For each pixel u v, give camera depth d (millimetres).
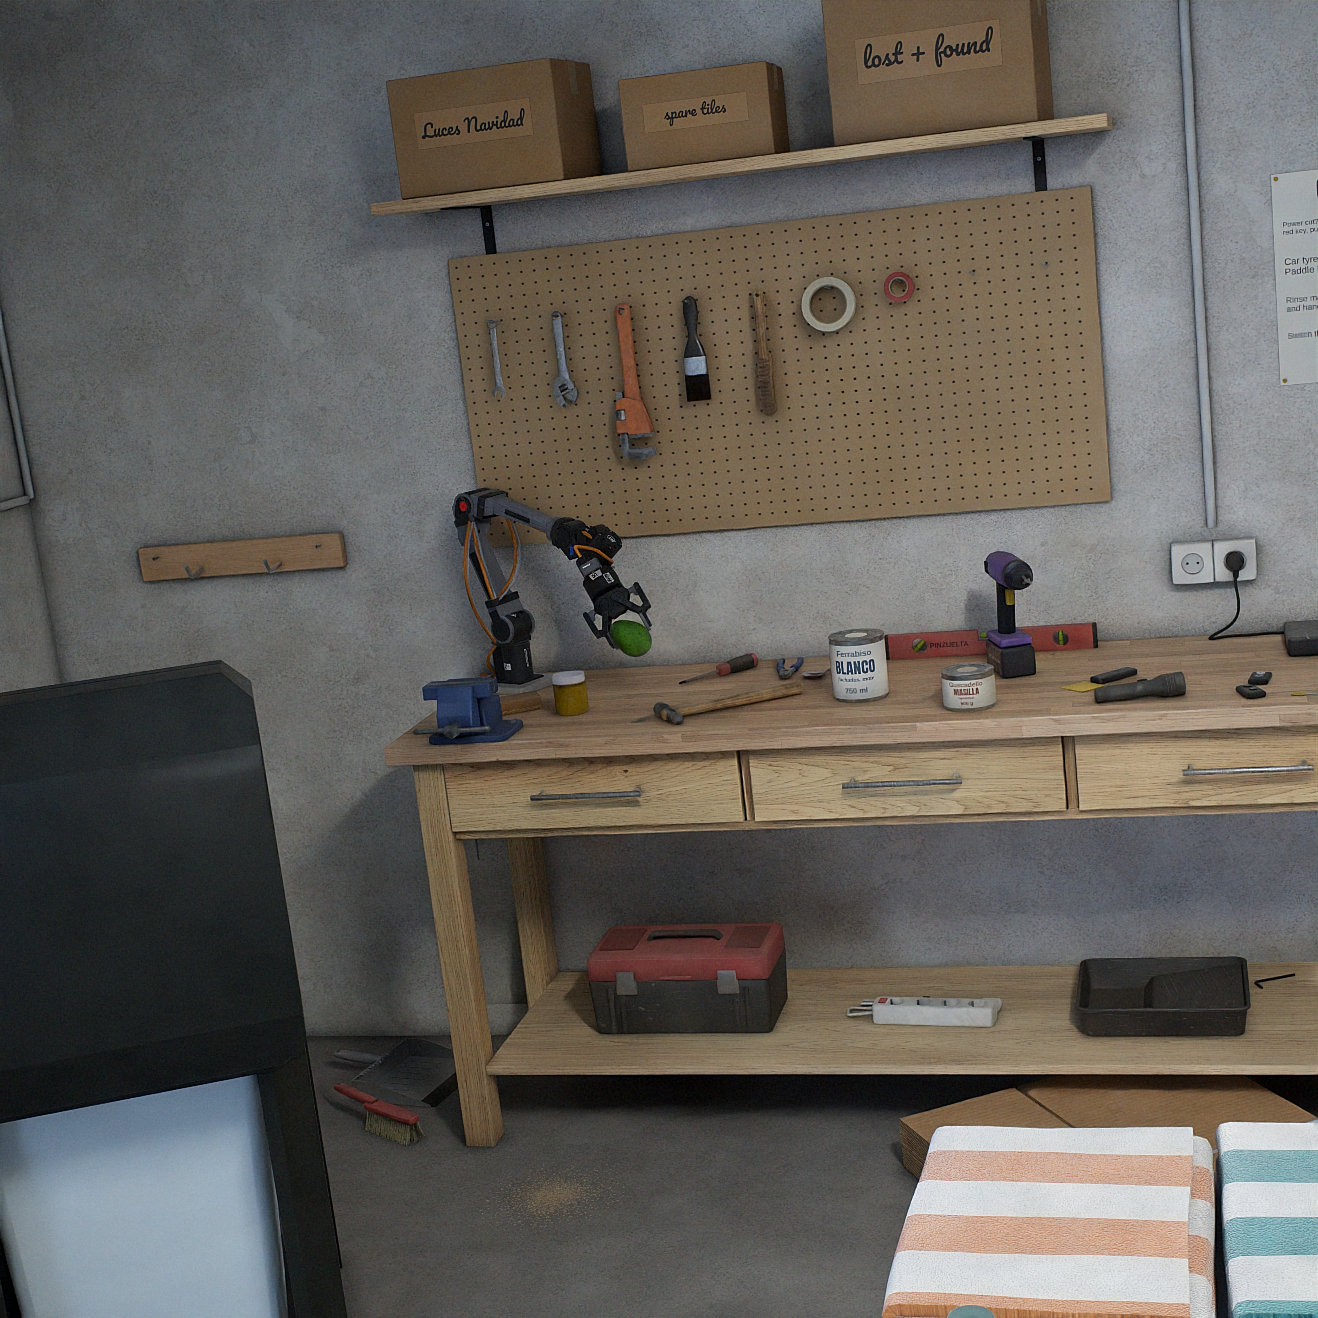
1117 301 4146
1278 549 4182
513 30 4319
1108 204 4107
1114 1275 1968
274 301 4594
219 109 4520
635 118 4013
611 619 4258
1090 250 4121
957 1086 4319
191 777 2891
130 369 4720
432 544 4637
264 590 4767
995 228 4157
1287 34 3954
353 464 4639
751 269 4298
